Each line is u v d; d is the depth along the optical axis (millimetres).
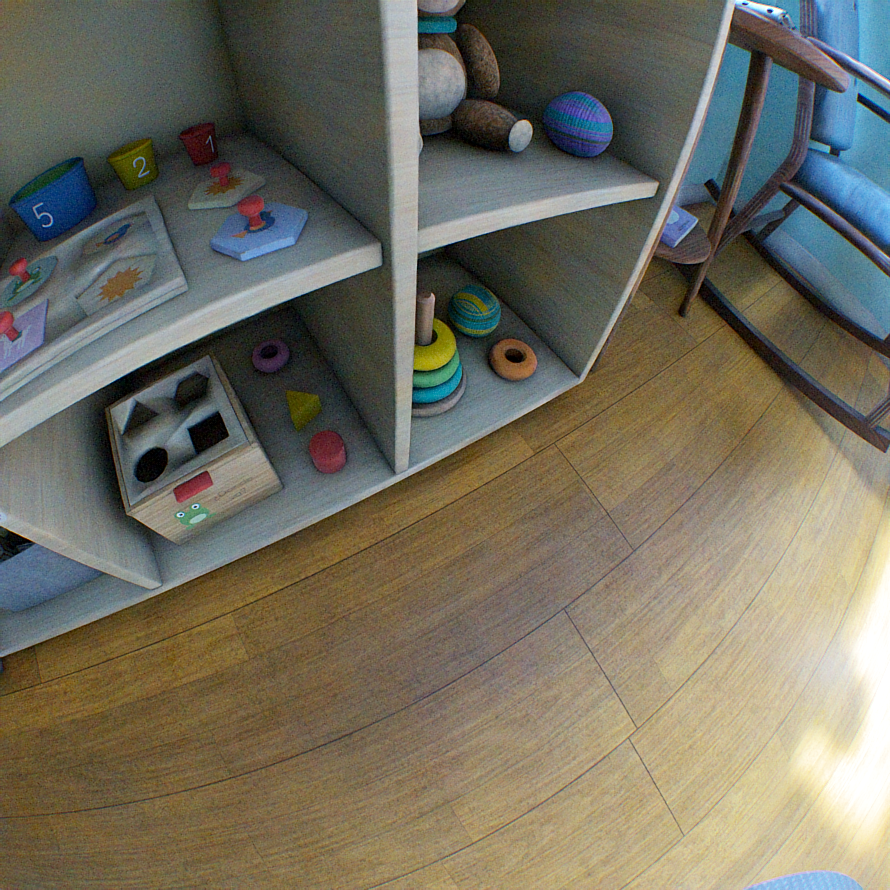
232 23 246
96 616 392
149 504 349
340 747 356
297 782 334
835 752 198
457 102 275
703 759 277
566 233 421
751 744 265
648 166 274
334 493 460
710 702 316
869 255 284
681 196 893
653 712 329
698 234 473
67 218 283
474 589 443
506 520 484
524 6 264
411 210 194
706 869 183
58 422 330
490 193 245
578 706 352
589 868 235
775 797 206
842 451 456
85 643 420
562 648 392
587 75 267
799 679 288
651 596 407
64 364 187
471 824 293
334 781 334
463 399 516
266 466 412
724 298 643
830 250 631
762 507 438
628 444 524
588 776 304
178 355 604
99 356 186
